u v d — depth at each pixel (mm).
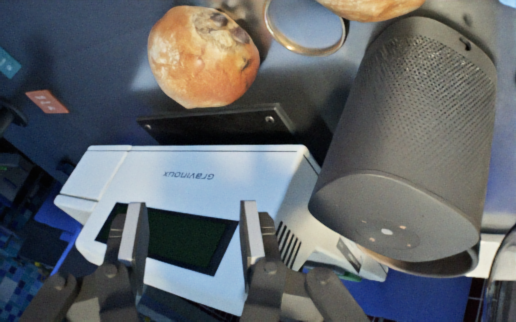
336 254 402
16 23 486
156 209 402
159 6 364
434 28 254
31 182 5029
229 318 4128
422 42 247
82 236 445
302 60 353
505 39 250
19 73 613
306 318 153
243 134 486
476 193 213
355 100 263
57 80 577
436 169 207
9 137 963
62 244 3061
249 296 140
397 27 266
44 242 3300
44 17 450
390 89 233
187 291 337
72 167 912
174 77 343
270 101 421
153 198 418
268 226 178
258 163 368
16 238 4698
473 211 208
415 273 385
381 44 272
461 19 254
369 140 219
